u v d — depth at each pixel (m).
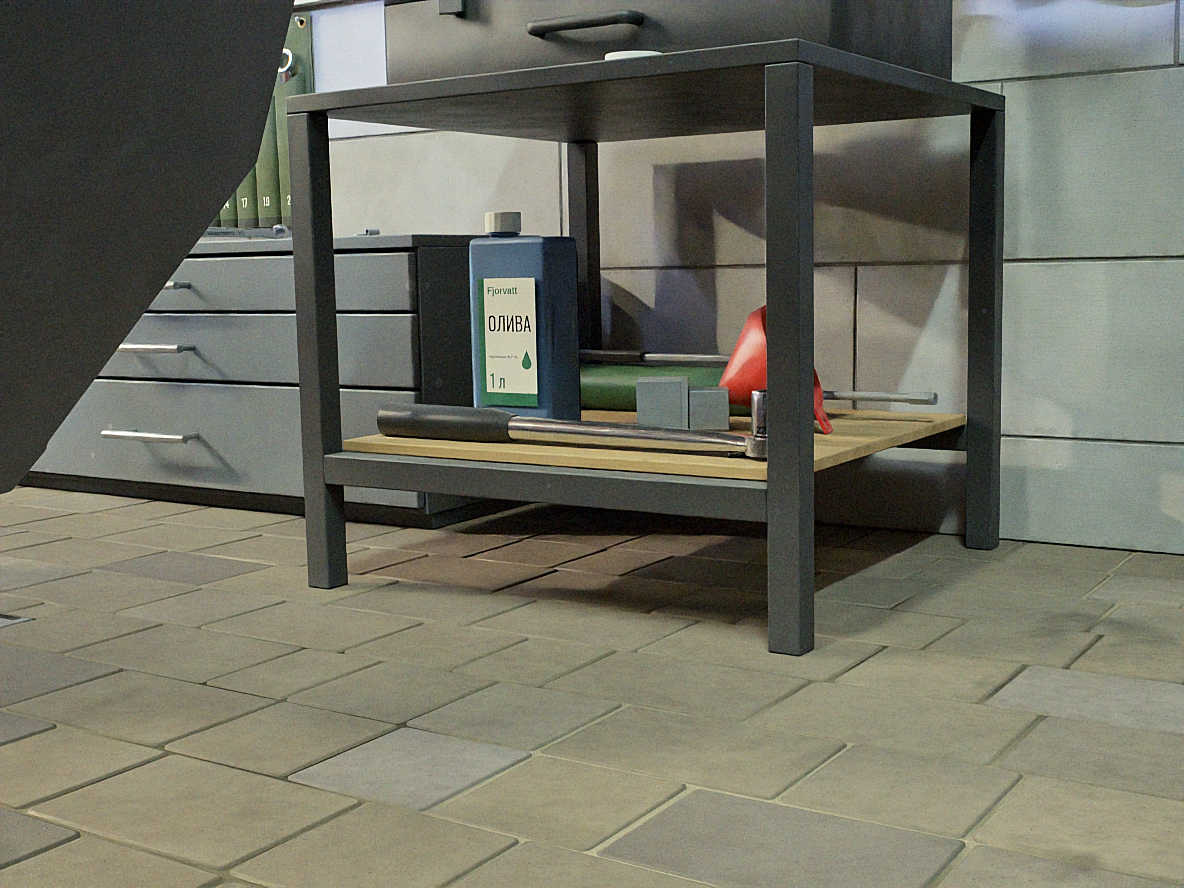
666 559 1.609
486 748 0.987
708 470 1.256
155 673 1.194
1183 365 1.543
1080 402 1.606
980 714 1.036
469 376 1.857
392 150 2.106
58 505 2.068
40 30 0.121
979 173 1.567
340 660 1.216
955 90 1.437
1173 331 1.544
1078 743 0.972
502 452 1.378
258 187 2.239
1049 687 1.098
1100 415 1.596
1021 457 1.650
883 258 1.712
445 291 1.807
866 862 0.787
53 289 0.151
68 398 0.177
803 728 1.014
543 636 1.283
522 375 1.530
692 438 1.306
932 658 1.184
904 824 0.839
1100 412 1.595
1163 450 1.564
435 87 1.334
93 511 2.011
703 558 1.602
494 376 1.551
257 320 1.904
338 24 2.134
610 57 1.293
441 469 1.383
